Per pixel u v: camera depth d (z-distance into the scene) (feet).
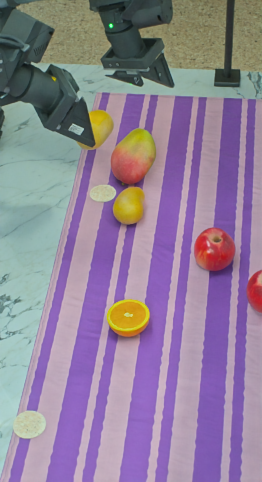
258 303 5.520
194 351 5.455
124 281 5.875
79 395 5.257
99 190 6.485
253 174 6.572
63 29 12.986
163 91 7.326
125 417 5.140
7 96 5.017
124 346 5.499
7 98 5.023
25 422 5.123
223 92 7.290
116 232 6.196
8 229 6.255
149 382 5.306
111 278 5.897
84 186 6.539
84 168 6.680
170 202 6.390
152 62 5.691
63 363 5.423
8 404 5.232
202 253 5.788
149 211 6.332
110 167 6.678
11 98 5.033
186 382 5.297
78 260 6.021
